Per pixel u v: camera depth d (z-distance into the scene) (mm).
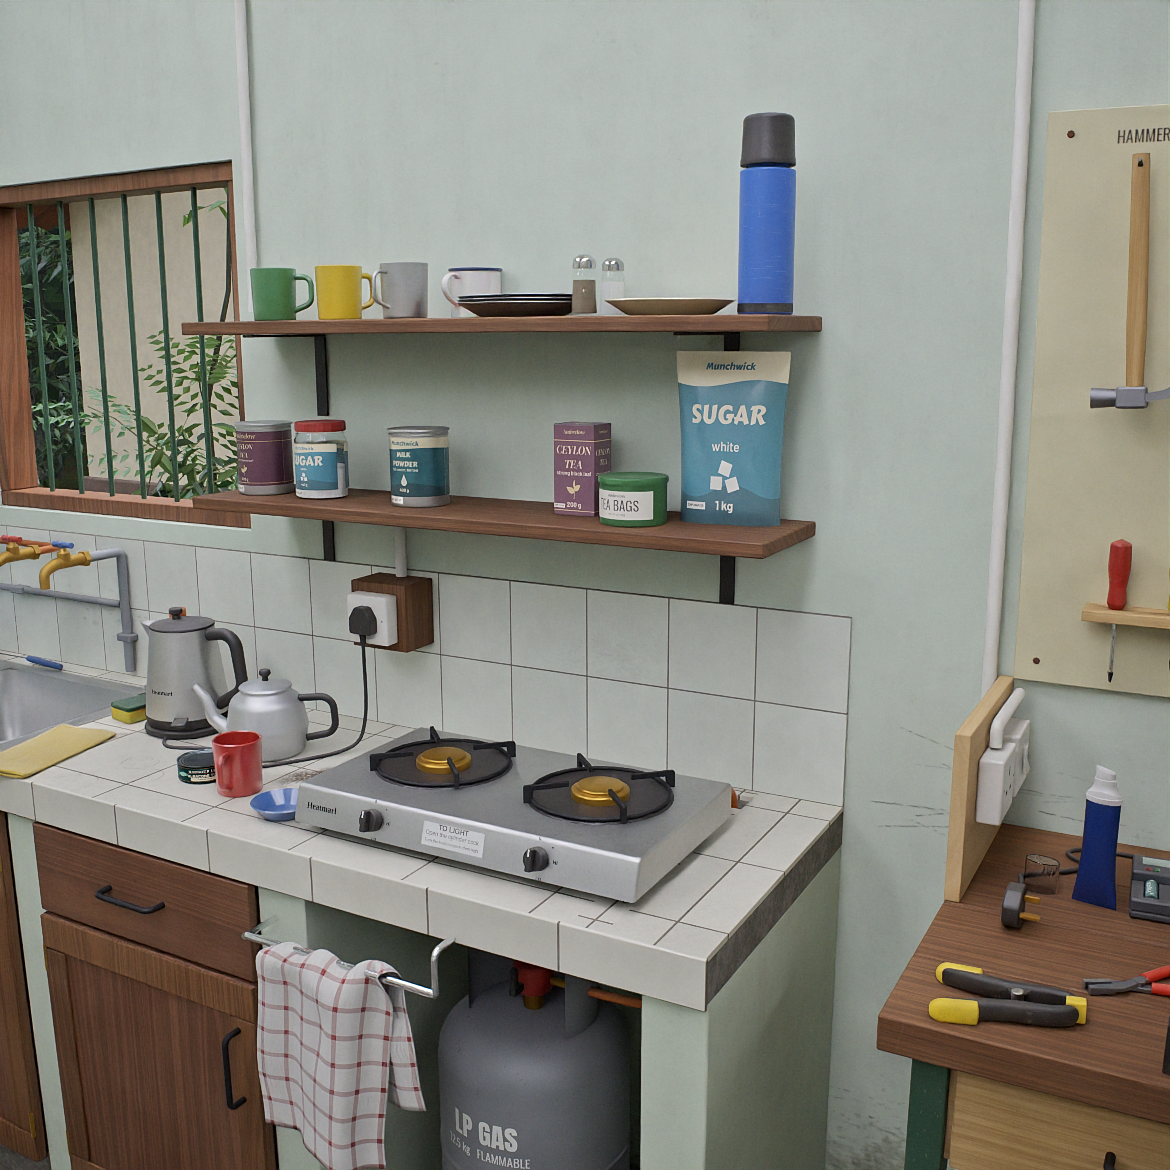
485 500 2067
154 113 2322
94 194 2470
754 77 1754
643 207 1873
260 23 2162
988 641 1709
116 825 1901
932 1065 1291
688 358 1794
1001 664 1735
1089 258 1567
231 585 2431
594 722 2074
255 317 2089
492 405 2070
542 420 2028
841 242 1737
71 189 2496
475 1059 1790
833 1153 2010
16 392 2754
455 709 2214
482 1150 1794
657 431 1931
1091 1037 1220
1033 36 1548
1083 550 1636
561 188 1935
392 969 1623
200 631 2206
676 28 1796
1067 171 1560
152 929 1905
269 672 2111
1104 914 1481
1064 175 1563
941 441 1720
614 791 1711
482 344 2058
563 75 1898
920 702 1803
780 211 1625
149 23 2289
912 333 1712
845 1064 1970
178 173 2345
